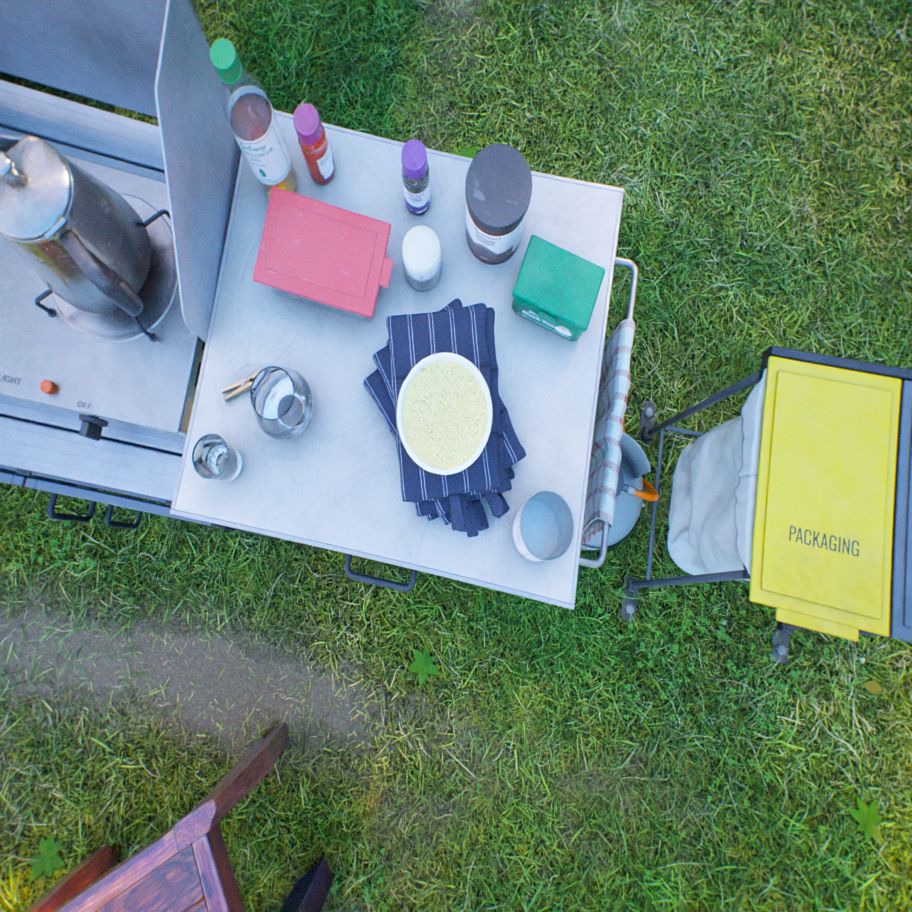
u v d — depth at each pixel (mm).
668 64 1848
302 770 1588
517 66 1853
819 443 1023
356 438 891
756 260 1766
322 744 1583
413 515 875
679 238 1766
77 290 846
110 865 1527
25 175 762
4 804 1589
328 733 1598
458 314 843
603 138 1821
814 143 1809
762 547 1005
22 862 1571
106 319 939
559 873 1553
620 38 1861
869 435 1024
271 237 870
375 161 950
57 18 891
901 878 1555
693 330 1735
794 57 1836
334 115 1830
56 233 763
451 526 872
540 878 1551
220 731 1602
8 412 1001
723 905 1537
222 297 921
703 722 1586
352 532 872
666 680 1606
